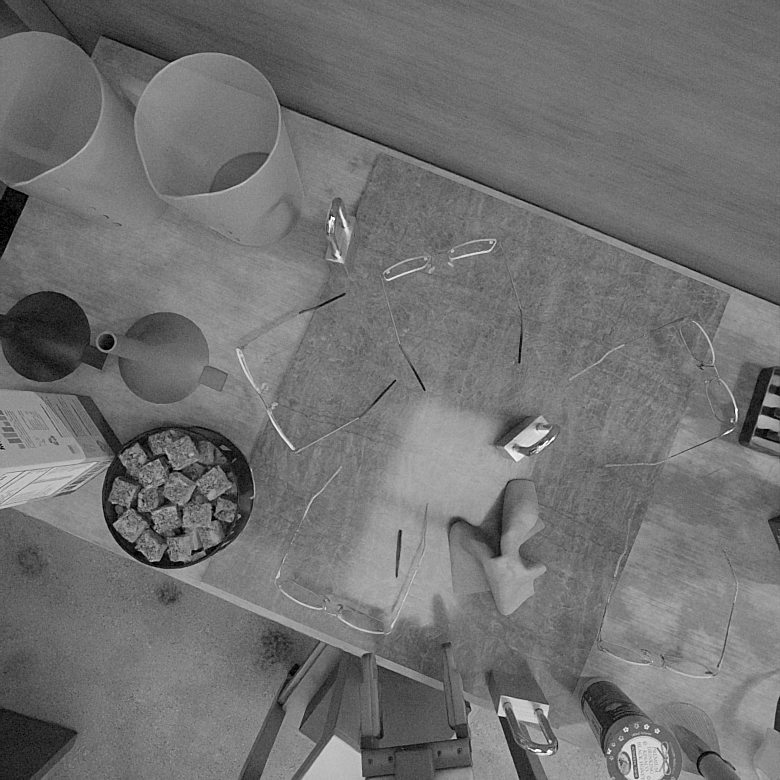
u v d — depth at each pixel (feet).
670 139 1.390
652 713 1.937
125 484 1.834
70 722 4.847
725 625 1.947
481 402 1.968
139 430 1.983
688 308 1.977
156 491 1.831
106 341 1.641
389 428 1.967
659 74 1.203
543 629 1.938
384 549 1.951
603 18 1.121
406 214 1.994
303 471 1.963
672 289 1.980
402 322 1.980
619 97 1.319
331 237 1.625
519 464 1.960
